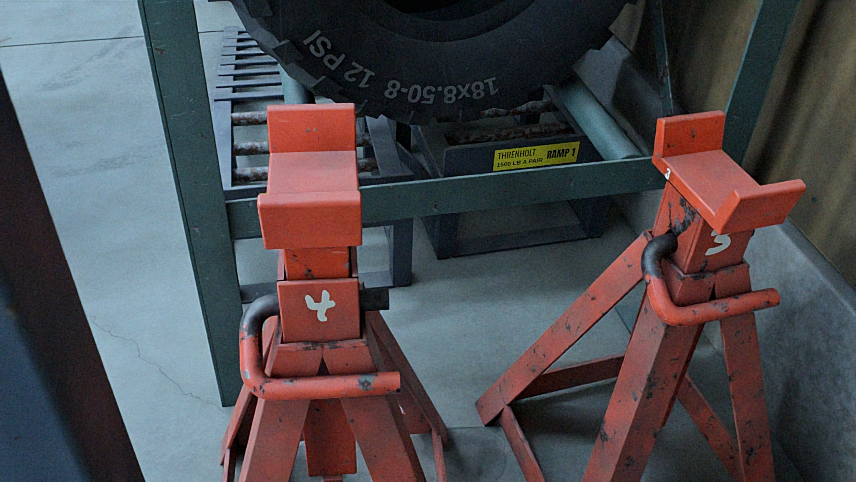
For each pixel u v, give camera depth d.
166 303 0.929
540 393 0.826
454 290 0.967
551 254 1.028
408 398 0.726
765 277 0.793
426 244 1.033
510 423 0.763
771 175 0.789
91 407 0.219
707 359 0.893
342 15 0.715
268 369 0.516
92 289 0.942
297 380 0.494
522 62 0.782
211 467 0.757
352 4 0.723
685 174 0.550
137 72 1.372
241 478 0.554
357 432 0.528
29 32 1.482
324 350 0.499
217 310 0.724
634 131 1.035
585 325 0.662
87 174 1.127
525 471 0.743
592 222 1.036
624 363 0.612
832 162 0.699
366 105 0.768
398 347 0.627
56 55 1.412
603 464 0.627
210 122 0.597
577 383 0.835
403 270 0.949
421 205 0.706
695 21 0.887
